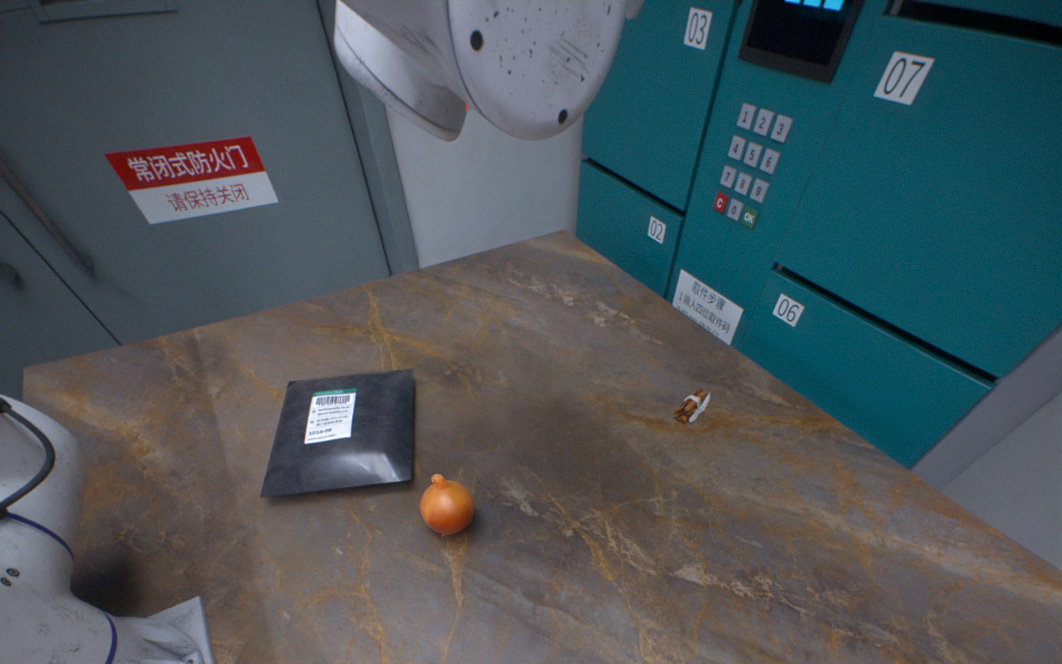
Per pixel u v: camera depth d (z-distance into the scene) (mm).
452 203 1224
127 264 1124
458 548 671
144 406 860
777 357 977
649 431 802
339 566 657
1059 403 965
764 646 581
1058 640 582
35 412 494
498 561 658
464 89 244
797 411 827
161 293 1191
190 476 759
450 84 259
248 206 1146
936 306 711
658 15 915
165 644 532
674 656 576
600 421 818
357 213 1260
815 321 875
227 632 602
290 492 702
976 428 845
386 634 598
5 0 818
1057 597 615
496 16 217
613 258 1303
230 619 613
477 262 1157
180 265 1168
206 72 976
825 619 601
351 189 1217
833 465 753
